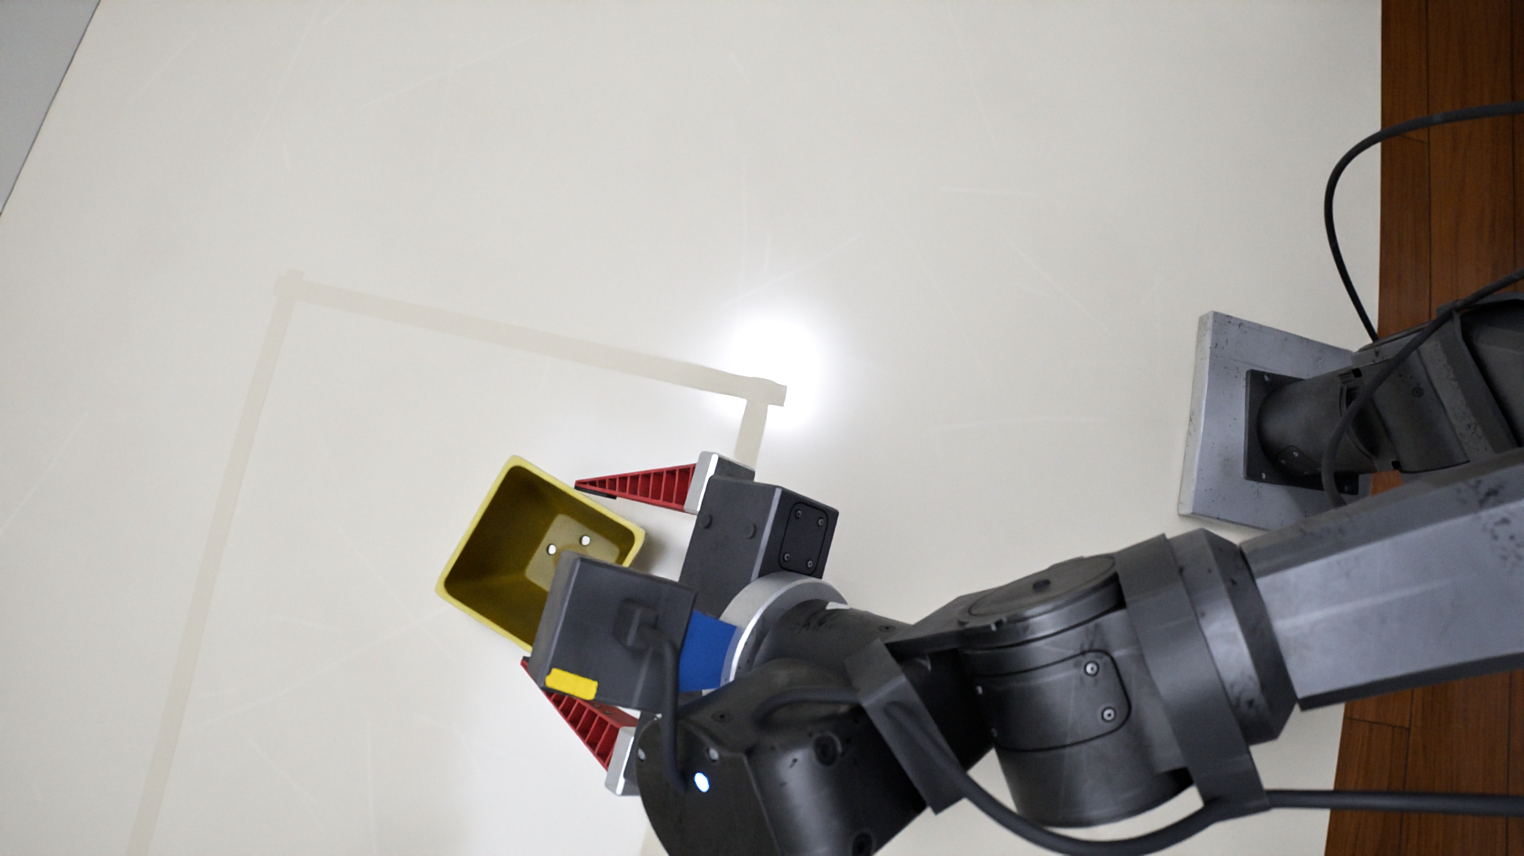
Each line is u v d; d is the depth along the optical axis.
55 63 0.531
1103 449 0.499
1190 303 0.518
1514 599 0.136
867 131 0.536
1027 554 0.487
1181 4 0.563
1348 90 0.553
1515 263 1.353
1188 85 0.550
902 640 0.213
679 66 0.543
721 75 0.542
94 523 0.480
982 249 0.522
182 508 0.483
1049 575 0.211
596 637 0.225
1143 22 0.559
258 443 0.491
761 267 0.517
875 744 0.185
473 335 0.506
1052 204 0.529
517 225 0.520
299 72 0.541
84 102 0.536
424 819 0.452
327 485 0.487
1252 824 0.456
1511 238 1.363
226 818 0.448
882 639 0.240
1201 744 0.157
